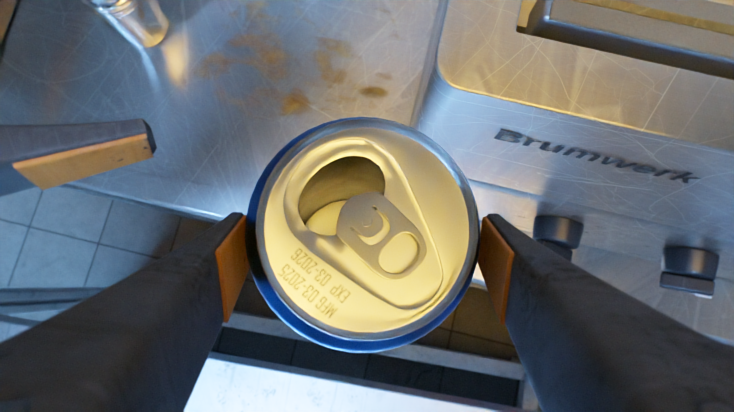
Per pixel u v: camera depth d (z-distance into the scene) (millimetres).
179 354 87
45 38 472
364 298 118
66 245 1338
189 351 92
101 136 105
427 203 122
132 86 464
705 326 430
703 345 71
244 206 446
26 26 474
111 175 450
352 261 119
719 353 69
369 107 462
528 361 97
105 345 70
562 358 81
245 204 446
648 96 180
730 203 230
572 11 196
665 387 62
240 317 1173
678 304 433
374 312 117
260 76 466
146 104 461
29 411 57
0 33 462
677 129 178
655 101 179
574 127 189
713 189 218
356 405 565
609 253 440
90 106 461
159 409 78
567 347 79
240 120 459
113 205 1356
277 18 476
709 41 195
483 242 131
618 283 436
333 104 462
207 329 102
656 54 204
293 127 458
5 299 830
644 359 67
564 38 208
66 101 461
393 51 471
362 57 470
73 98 462
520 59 182
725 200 228
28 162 100
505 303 112
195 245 108
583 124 184
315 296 117
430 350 1162
